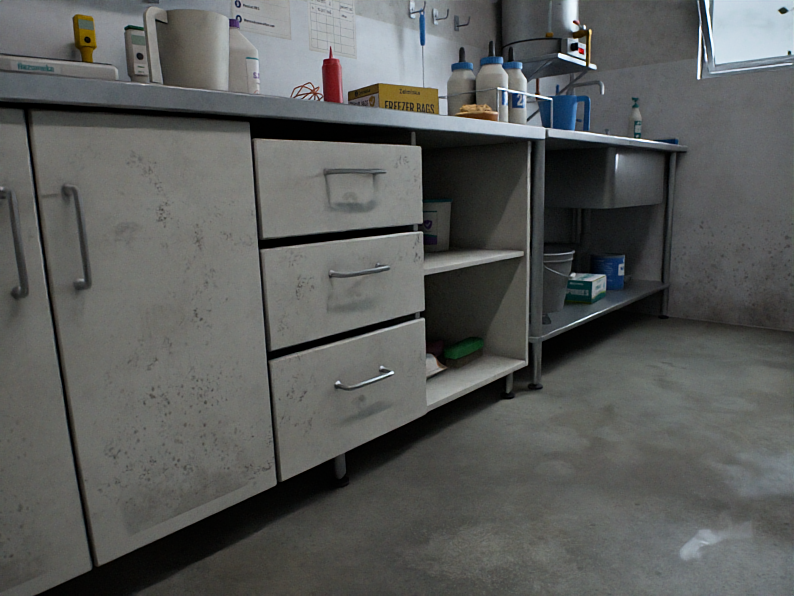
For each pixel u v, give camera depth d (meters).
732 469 1.410
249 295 1.081
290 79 1.800
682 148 2.784
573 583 1.027
